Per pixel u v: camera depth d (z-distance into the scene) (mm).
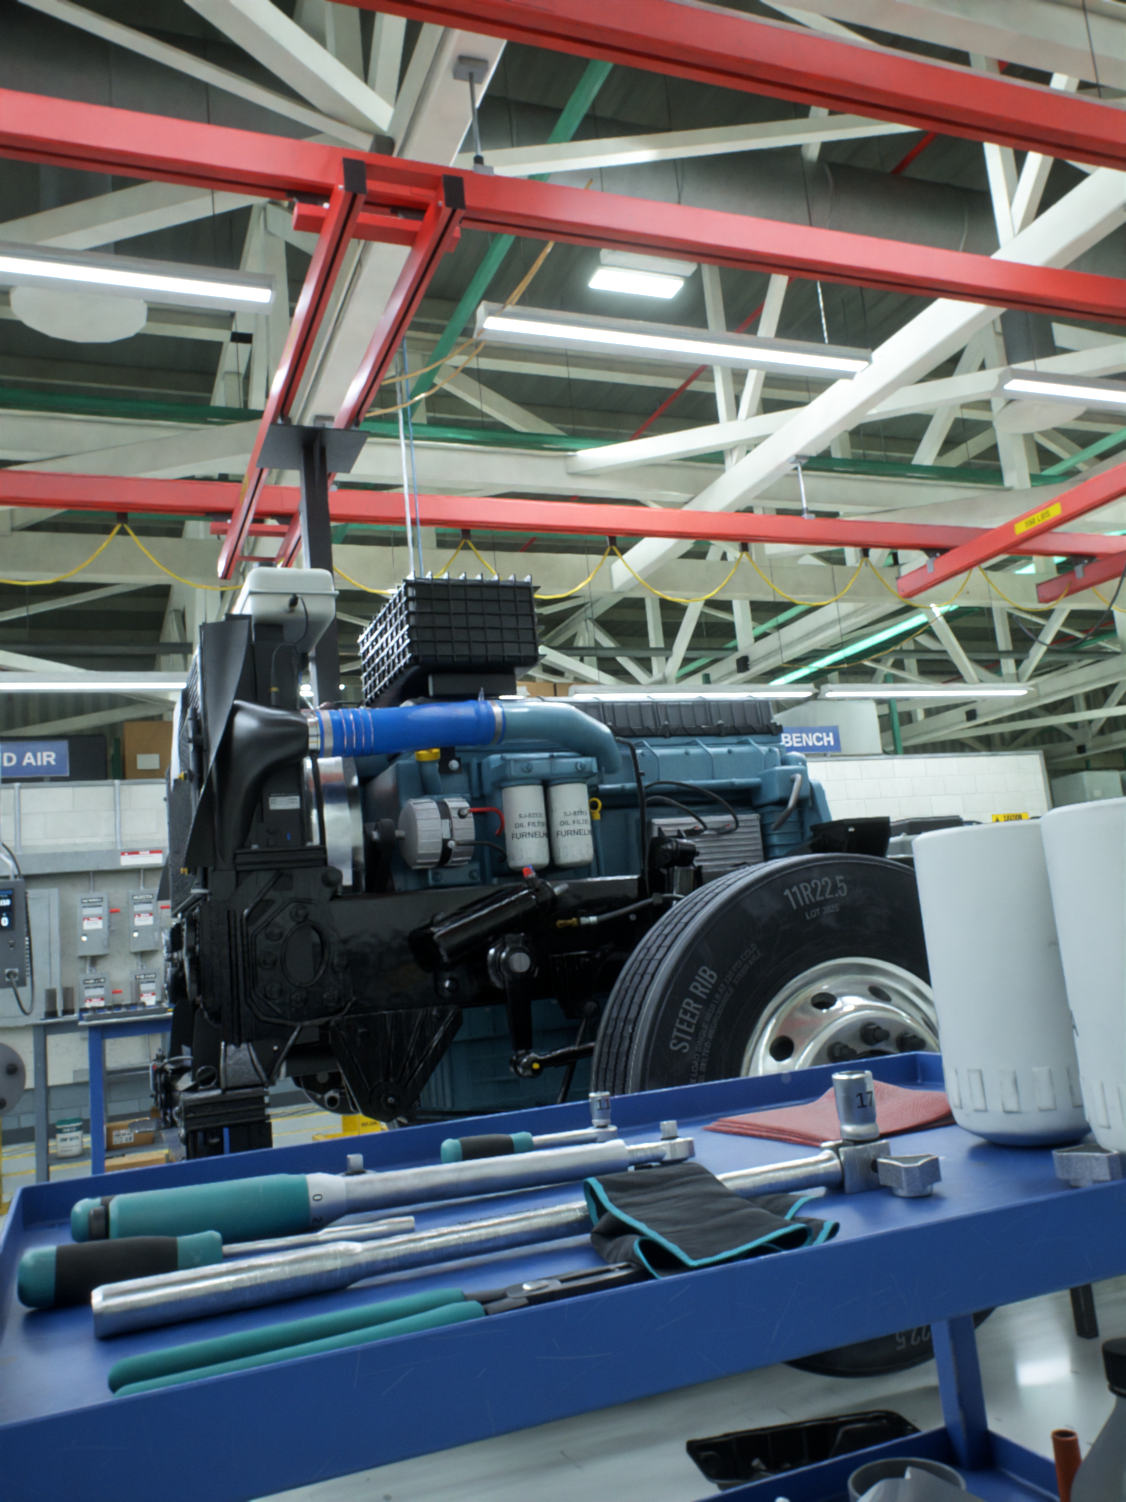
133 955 9166
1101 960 709
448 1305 515
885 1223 648
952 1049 833
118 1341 567
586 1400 453
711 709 3619
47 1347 569
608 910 3109
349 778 2976
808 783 3458
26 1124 8705
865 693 11476
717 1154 897
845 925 2507
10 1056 5948
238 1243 748
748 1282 487
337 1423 419
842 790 11914
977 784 12565
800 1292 494
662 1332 469
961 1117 830
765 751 3541
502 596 3356
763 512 11450
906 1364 2386
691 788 3269
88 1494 388
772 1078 1114
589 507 8023
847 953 2513
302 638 2897
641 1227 601
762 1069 2406
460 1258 640
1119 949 701
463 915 2848
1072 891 728
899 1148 854
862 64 4043
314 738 2760
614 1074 2381
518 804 3076
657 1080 2292
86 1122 8852
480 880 3139
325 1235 695
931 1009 2592
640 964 2494
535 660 3366
